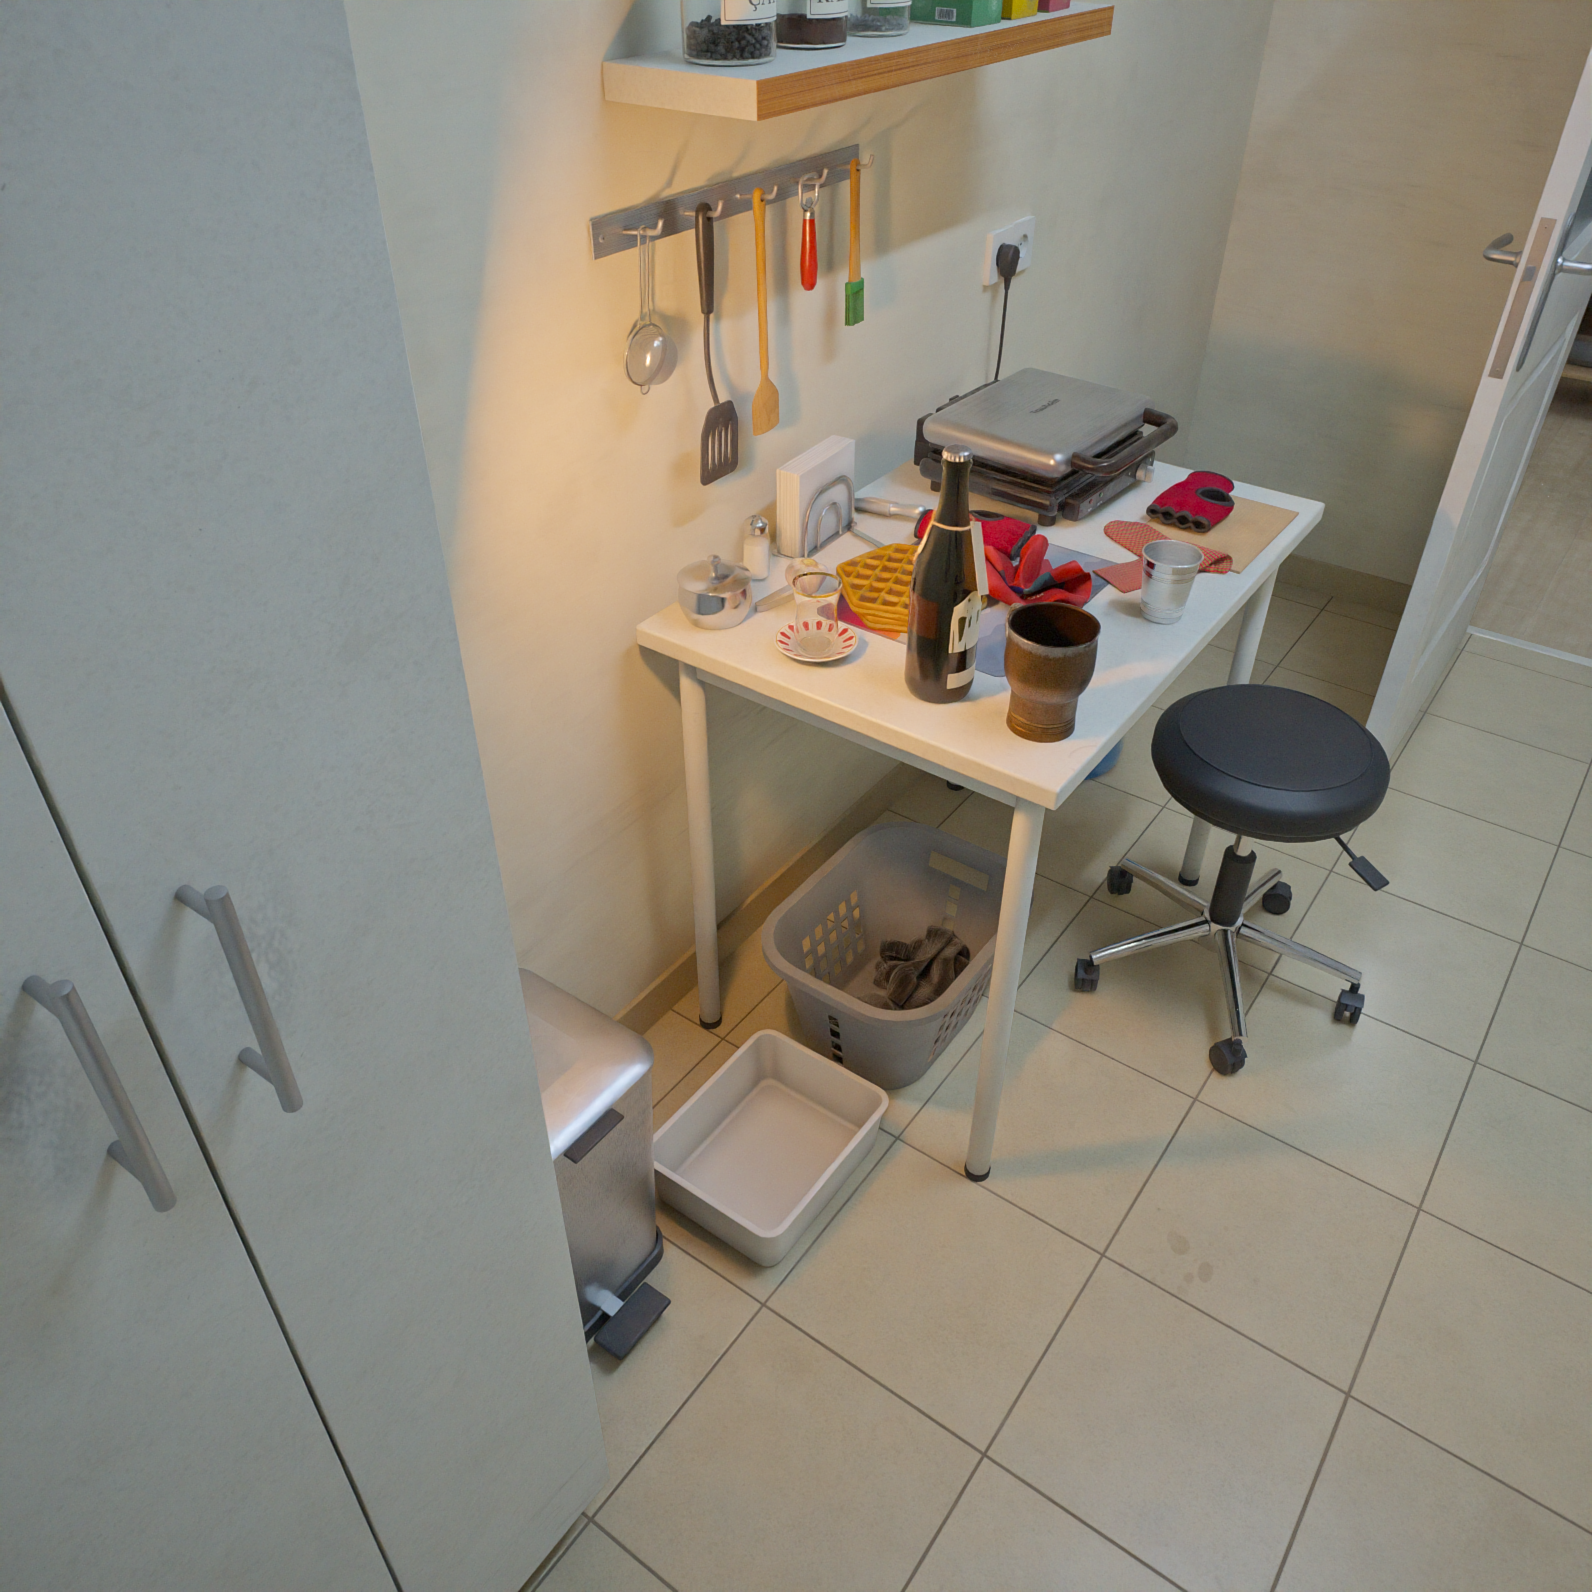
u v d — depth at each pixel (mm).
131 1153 661
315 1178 847
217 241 568
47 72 491
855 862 2089
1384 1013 2114
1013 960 1580
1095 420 1883
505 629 1487
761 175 1558
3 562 543
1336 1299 1703
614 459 1535
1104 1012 2114
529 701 1566
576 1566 1440
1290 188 2864
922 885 2155
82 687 592
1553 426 4187
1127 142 2371
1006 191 2071
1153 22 2282
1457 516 2177
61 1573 787
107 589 585
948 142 1880
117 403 558
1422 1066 2024
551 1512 1342
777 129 1561
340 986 802
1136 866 2263
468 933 886
